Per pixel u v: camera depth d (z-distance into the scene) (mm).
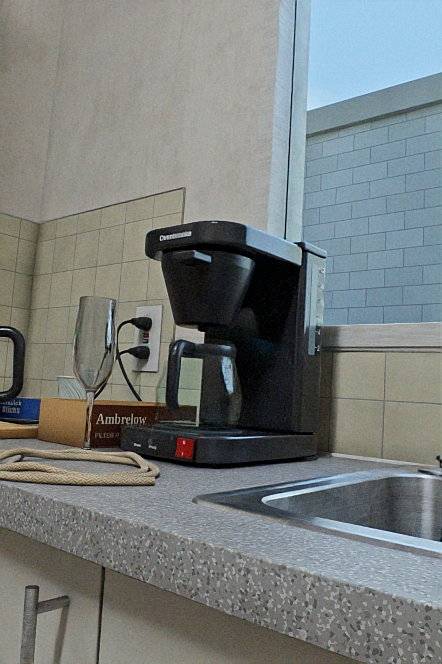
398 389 936
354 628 303
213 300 814
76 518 460
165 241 831
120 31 1569
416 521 767
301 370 881
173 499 514
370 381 969
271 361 910
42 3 1722
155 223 1363
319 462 880
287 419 878
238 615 351
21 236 1650
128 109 1499
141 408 954
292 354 887
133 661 456
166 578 392
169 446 756
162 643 439
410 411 919
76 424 884
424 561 357
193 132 1331
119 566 422
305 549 372
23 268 1653
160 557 397
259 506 494
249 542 381
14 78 1647
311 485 630
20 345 1201
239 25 1280
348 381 995
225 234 785
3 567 588
